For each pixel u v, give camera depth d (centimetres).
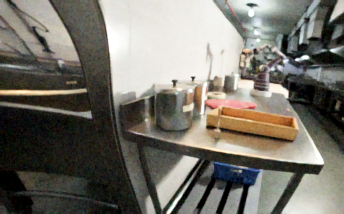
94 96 45.9
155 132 52.2
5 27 202.4
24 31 214.2
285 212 108.3
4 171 83.1
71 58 249.3
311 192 131.3
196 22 86.4
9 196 87.8
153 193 65.2
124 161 54.5
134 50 48.6
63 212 94.1
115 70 43.3
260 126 57.0
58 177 118.9
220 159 46.5
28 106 59.5
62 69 227.7
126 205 66.3
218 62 153.9
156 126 57.1
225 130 60.1
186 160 123.1
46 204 99.4
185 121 55.9
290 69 1220.4
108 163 56.7
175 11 63.3
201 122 65.6
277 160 43.3
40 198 103.5
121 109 47.8
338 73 481.6
